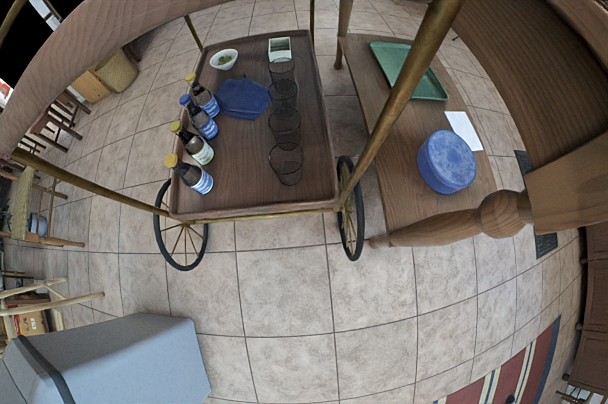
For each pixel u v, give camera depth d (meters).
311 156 0.515
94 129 0.926
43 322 0.490
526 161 0.817
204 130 0.479
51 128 1.026
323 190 0.495
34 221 0.624
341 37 0.720
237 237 0.752
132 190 0.804
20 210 0.314
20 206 0.319
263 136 0.531
